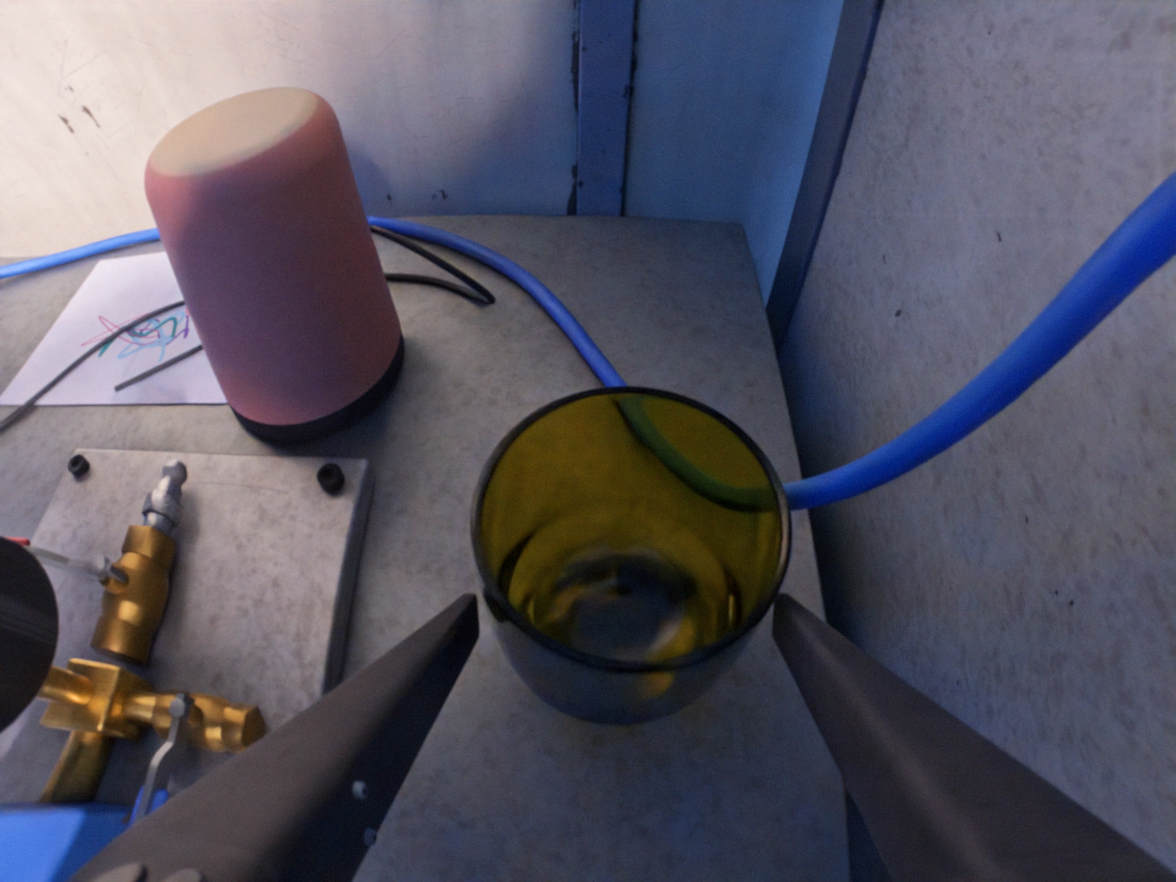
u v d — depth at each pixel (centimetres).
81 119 32.7
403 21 30.3
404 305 31.0
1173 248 6.2
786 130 36.5
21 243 40.4
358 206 22.1
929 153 20.3
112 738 16.0
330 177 19.5
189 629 19.5
